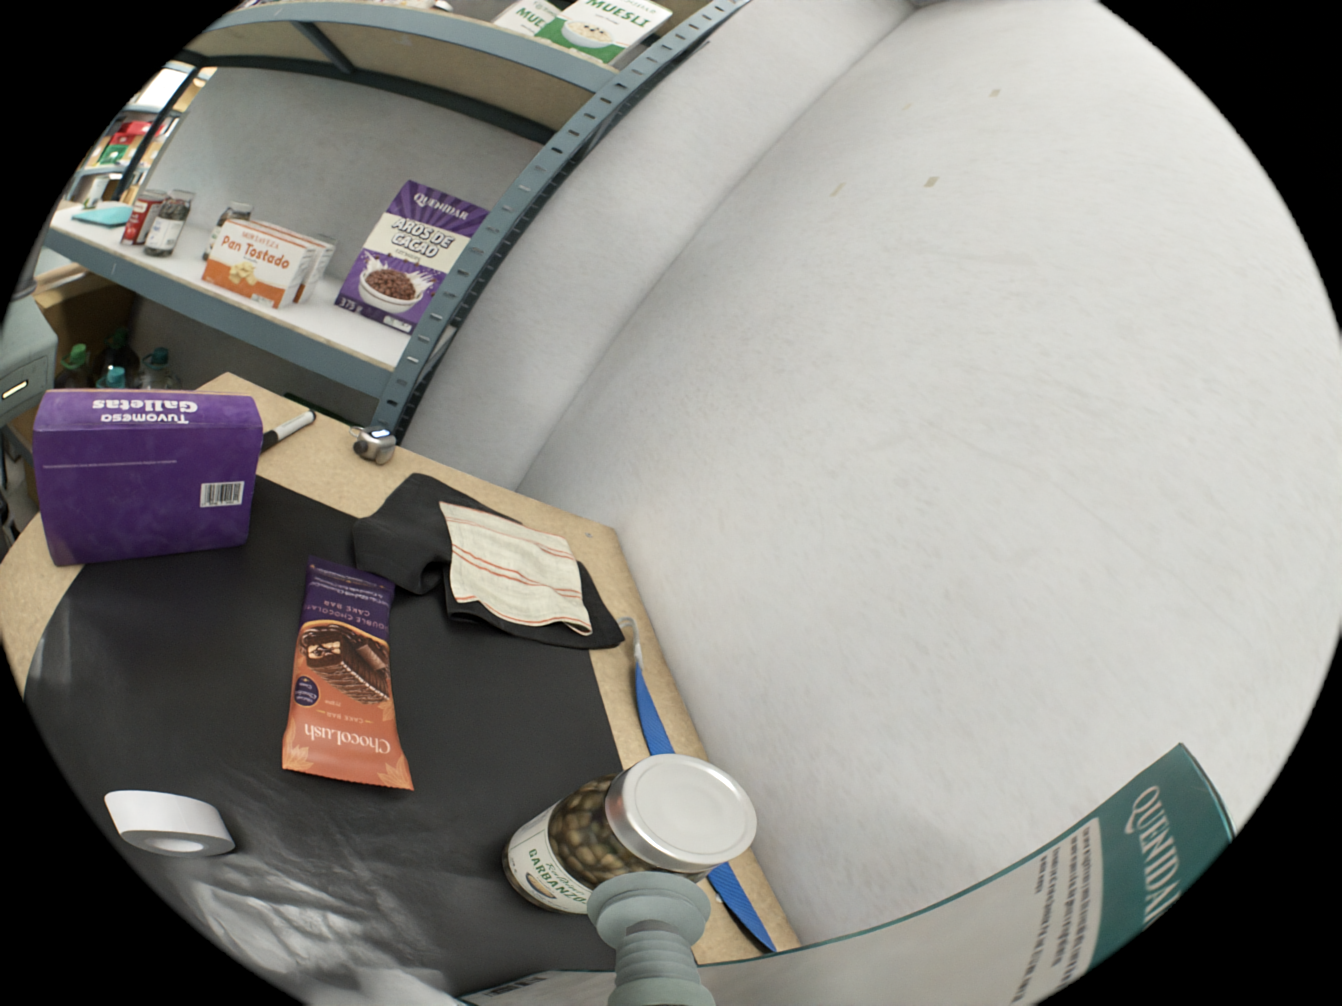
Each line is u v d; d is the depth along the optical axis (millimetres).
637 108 856
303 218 759
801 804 274
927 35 553
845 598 346
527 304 1081
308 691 193
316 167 691
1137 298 195
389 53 444
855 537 364
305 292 588
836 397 449
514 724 299
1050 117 262
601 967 127
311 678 202
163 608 166
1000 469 277
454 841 180
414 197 630
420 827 177
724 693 398
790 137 904
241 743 145
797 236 649
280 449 390
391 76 587
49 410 75
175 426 170
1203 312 141
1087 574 196
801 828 260
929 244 406
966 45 416
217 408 211
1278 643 58
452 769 232
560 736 311
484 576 420
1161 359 177
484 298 1042
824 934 176
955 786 197
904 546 322
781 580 410
